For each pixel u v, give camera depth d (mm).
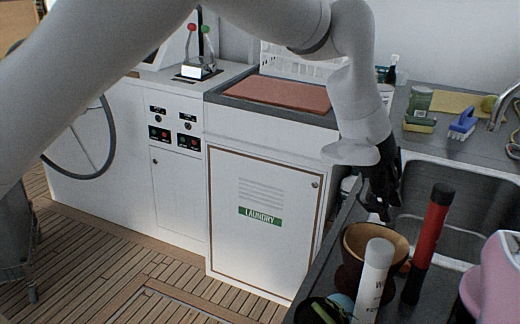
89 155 2141
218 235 1830
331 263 782
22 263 1702
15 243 1679
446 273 773
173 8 272
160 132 1846
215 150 1618
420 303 705
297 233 1627
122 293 1868
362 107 553
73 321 1721
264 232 1702
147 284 1923
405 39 1834
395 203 709
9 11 3435
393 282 734
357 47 494
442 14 1729
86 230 2246
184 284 1934
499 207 1135
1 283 1738
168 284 1929
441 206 596
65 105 294
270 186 1578
